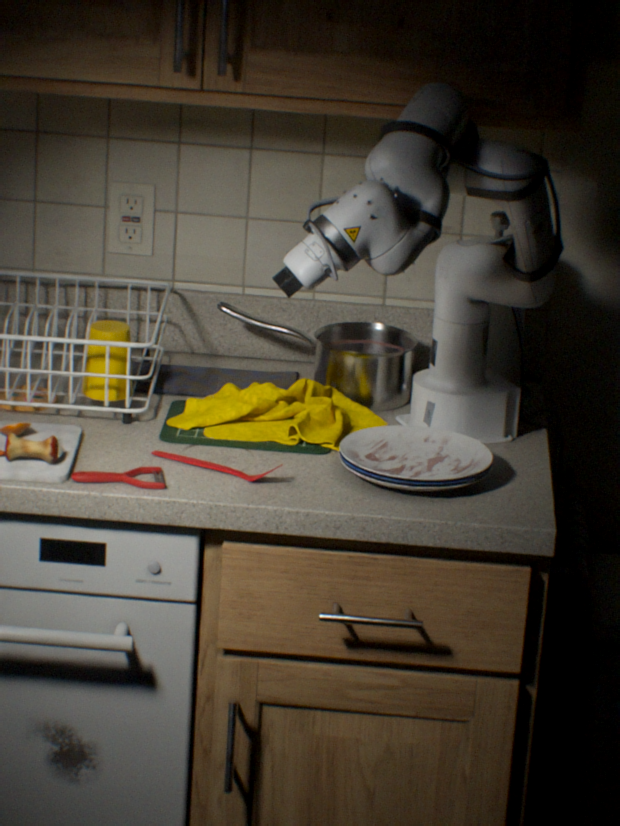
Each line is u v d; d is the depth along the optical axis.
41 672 3.207
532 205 3.136
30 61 3.219
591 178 3.555
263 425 3.348
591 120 3.526
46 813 3.278
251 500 3.097
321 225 2.958
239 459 3.238
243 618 3.150
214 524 3.091
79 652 3.193
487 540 3.075
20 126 3.583
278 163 3.577
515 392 3.367
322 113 3.238
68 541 3.133
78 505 3.094
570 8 3.150
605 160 3.545
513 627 3.130
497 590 3.114
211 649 3.189
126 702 3.214
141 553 3.133
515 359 3.510
